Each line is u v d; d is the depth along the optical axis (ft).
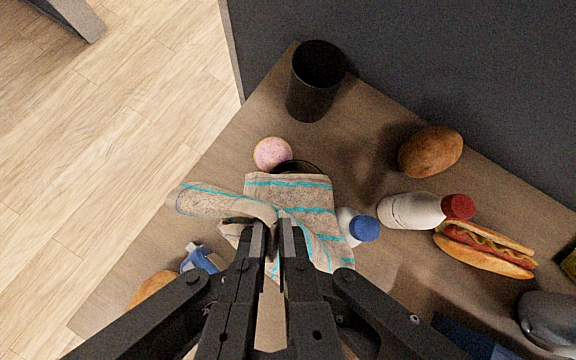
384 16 0.973
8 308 3.364
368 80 1.319
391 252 1.126
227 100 4.431
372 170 1.214
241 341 0.178
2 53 4.219
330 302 0.263
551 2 0.676
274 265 0.465
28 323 3.347
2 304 3.368
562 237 1.230
